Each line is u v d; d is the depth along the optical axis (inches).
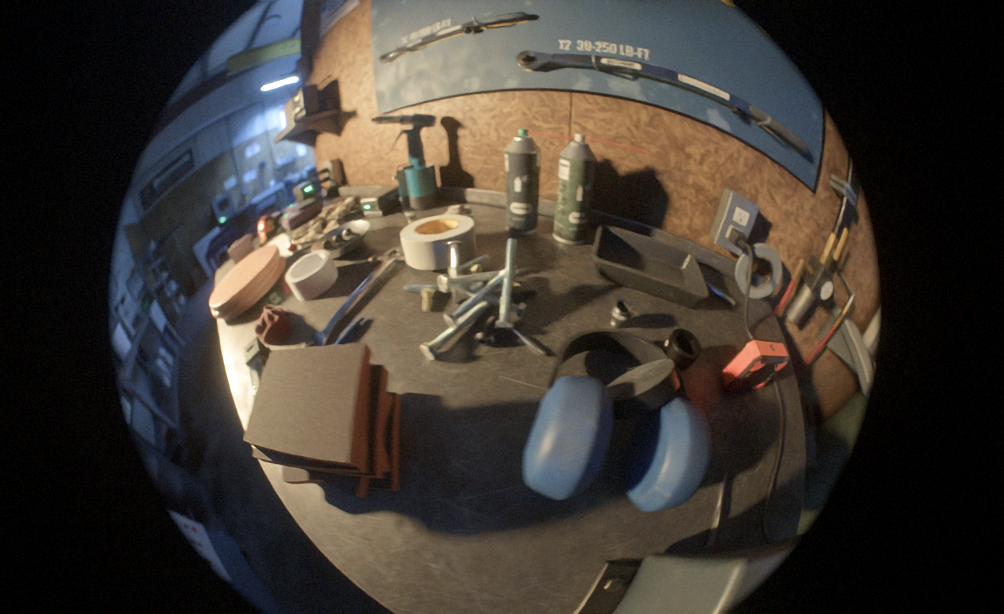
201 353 47.48
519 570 4.17
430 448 7.49
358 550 4.18
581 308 12.36
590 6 6.06
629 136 13.38
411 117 17.35
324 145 28.99
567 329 11.37
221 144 69.80
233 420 33.25
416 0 8.33
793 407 5.19
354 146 26.57
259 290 13.77
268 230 24.39
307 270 15.21
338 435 4.70
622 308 11.20
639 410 5.65
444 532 5.23
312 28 10.58
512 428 8.05
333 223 21.76
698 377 8.58
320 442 4.47
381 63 15.28
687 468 3.57
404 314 12.46
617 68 9.17
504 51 11.79
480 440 7.75
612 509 5.40
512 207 17.07
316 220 23.42
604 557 4.09
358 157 27.73
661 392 5.47
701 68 5.74
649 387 5.63
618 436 7.39
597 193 18.00
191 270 83.60
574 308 12.38
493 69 13.38
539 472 4.68
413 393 9.14
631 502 5.43
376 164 27.24
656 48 6.64
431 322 12.00
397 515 5.52
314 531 4.23
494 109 16.76
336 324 11.75
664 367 6.27
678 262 14.75
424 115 17.73
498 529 5.35
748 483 3.98
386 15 9.94
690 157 11.60
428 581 3.74
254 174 118.40
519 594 3.44
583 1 5.87
